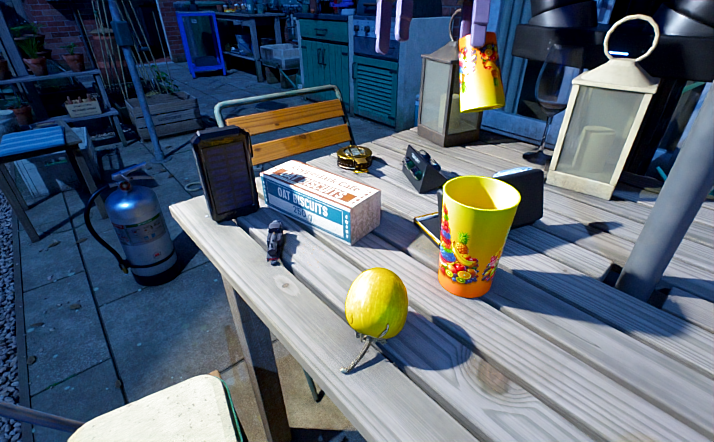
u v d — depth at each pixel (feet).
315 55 12.218
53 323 4.392
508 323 1.294
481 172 2.400
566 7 2.817
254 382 2.679
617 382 1.125
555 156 2.147
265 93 14.734
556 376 1.112
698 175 1.169
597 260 1.601
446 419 0.999
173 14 20.605
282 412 2.960
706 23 2.229
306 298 1.402
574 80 1.919
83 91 10.882
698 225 1.847
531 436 0.960
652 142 3.346
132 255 4.652
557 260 1.621
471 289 1.373
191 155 9.046
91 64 19.121
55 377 3.766
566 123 2.037
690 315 1.323
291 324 1.290
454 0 9.856
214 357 3.989
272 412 2.866
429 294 1.421
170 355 4.007
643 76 1.818
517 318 1.333
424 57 2.693
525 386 1.111
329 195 1.693
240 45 17.738
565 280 1.488
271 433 2.975
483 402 1.042
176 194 7.267
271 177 1.862
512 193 1.297
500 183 1.344
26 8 20.478
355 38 10.489
